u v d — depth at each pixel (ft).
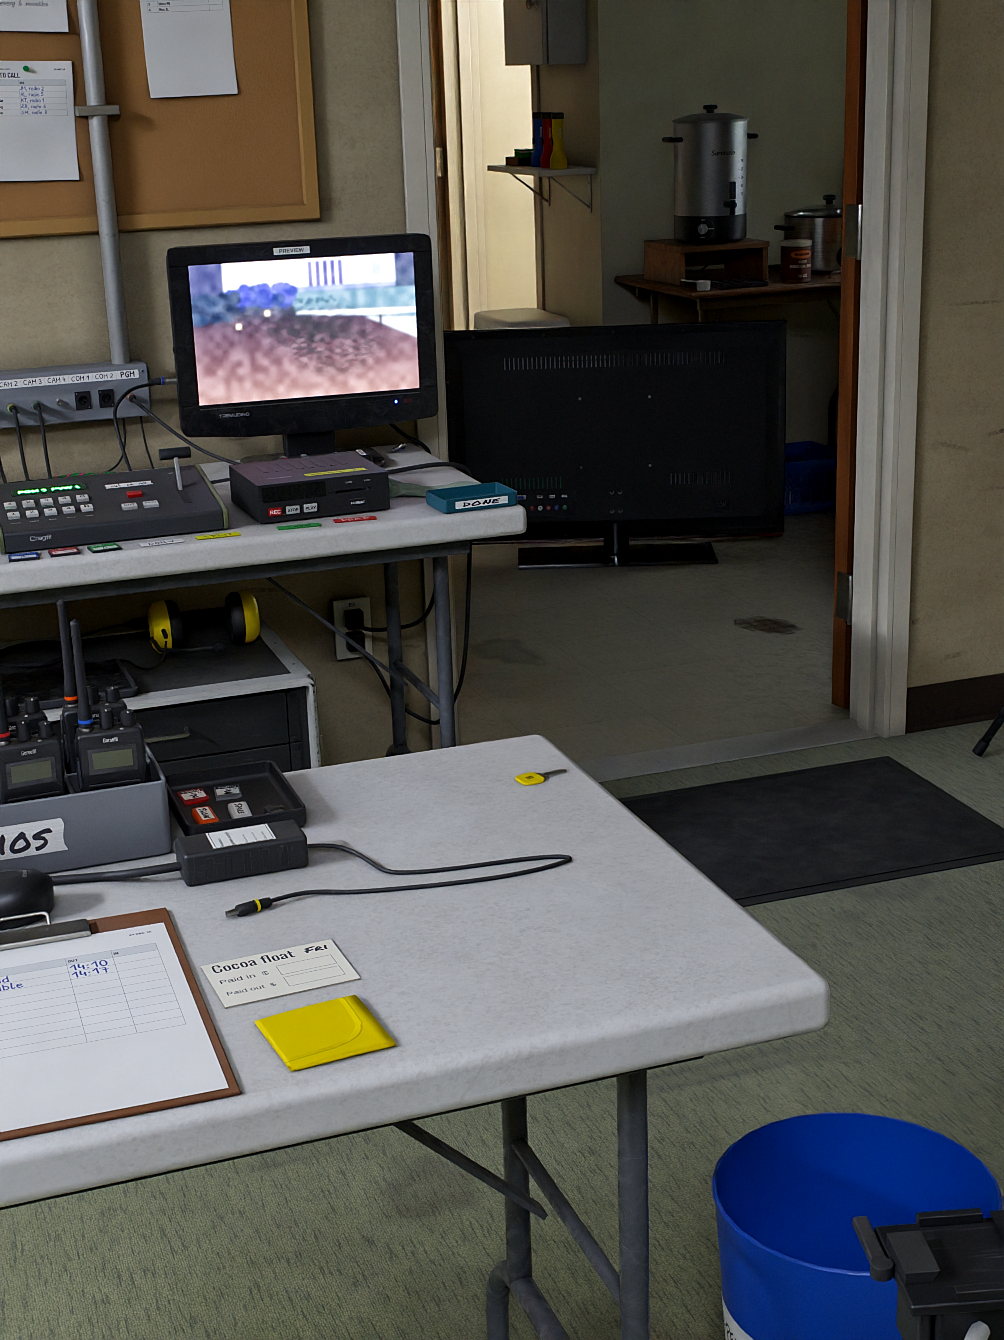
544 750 6.183
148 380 10.628
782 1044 9.153
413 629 11.809
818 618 16.088
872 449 12.715
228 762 9.756
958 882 10.873
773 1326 5.882
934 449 12.731
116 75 10.257
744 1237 5.855
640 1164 5.122
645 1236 5.204
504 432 17.780
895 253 12.212
